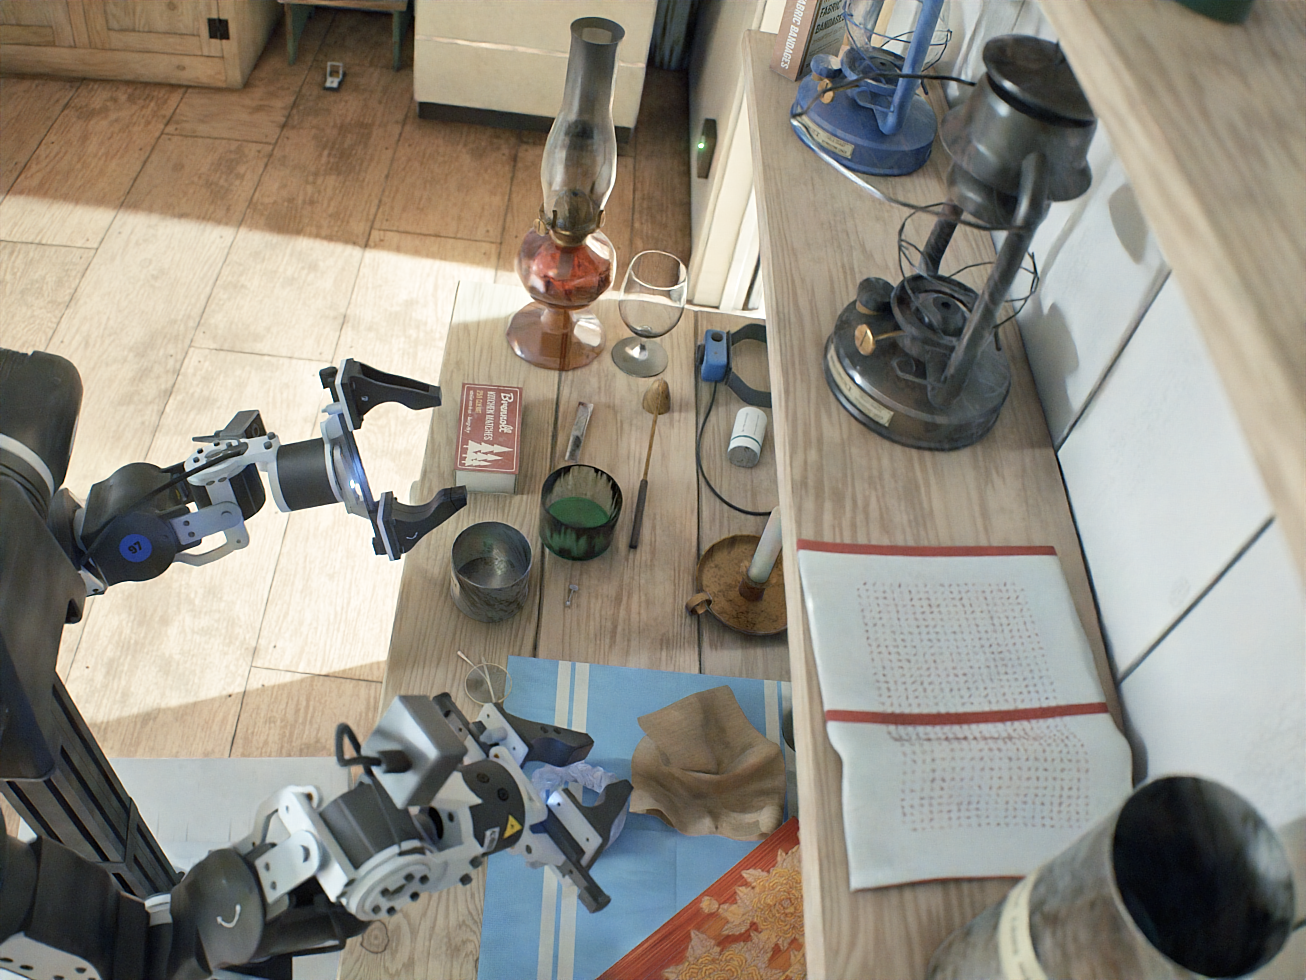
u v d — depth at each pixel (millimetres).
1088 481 673
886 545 638
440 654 1006
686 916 808
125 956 620
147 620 1904
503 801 624
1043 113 548
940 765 539
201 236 2552
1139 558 602
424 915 854
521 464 1160
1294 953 421
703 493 1172
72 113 2798
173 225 2563
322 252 2573
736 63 2351
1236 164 303
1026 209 553
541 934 858
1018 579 637
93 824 808
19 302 2336
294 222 2627
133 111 2833
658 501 1156
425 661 999
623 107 2832
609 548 1109
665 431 1219
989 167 565
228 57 2872
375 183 2764
